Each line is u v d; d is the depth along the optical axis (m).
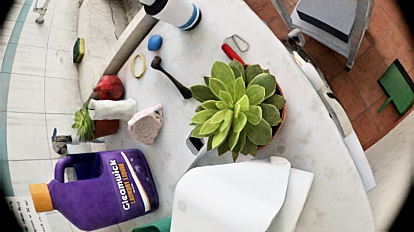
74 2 0.855
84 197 0.285
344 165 0.221
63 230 0.340
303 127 0.261
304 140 0.259
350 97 0.864
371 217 0.180
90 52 0.624
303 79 0.264
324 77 0.409
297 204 0.150
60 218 0.356
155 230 0.371
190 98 0.379
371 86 0.787
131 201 0.361
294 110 0.270
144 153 0.454
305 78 0.264
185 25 0.364
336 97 0.395
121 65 0.557
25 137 0.392
